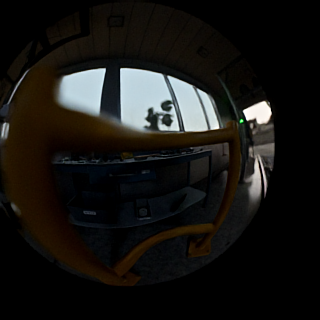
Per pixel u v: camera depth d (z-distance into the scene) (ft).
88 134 0.328
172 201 2.765
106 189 3.689
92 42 2.604
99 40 2.594
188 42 1.941
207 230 0.509
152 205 2.786
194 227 0.782
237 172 0.508
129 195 3.817
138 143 0.720
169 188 4.185
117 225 1.728
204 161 4.898
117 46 3.581
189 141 1.046
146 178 1.886
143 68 5.466
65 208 2.758
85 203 2.694
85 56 3.884
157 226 2.090
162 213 2.141
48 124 0.179
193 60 3.811
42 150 0.172
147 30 1.869
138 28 1.736
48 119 0.177
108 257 0.660
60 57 2.686
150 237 0.914
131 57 4.965
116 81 4.502
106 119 0.432
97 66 4.753
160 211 2.284
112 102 4.263
